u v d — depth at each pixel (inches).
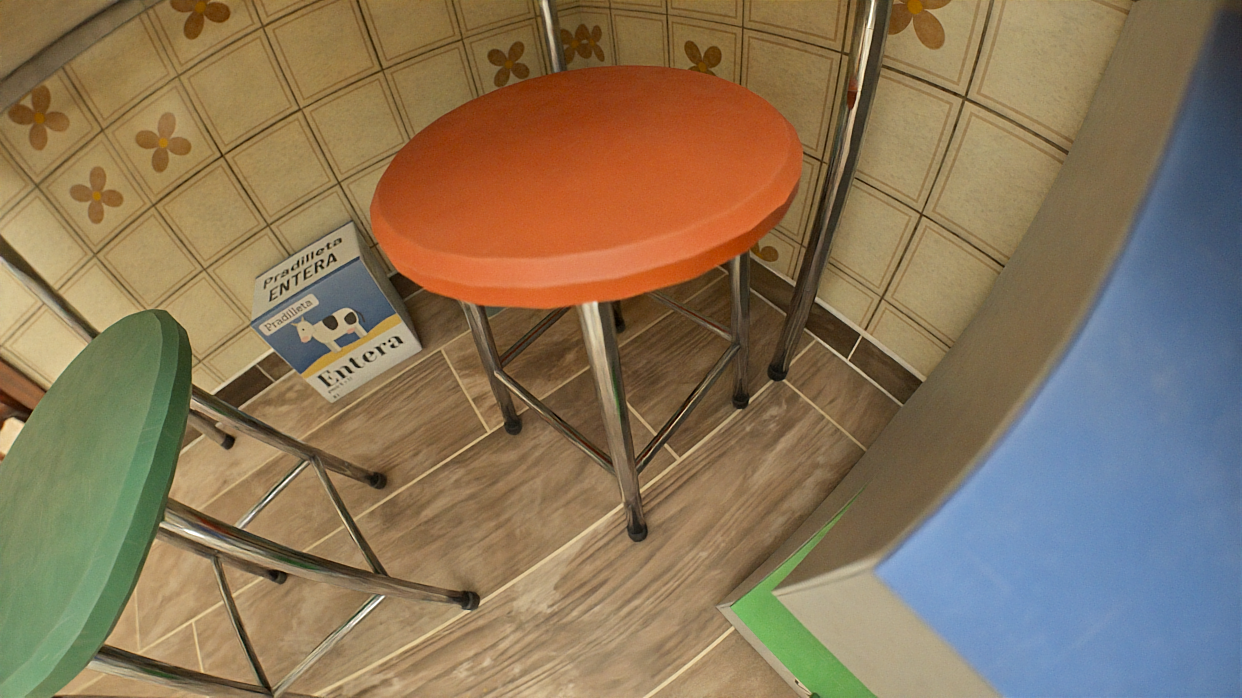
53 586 3.08
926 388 14.66
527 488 22.20
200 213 18.94
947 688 3.52
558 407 25.43
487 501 21.84
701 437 23.17
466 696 14.93
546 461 23.18
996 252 13.72
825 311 24.66
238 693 8.22
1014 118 10.37
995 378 4.48
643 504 21.03
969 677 3.02
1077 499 2.28
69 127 10.19
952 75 11.58
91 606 3.24
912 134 14.56
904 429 11.56
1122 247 2.13
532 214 8.23
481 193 9.07
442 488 22.49
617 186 8.57
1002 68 9.73
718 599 17.38
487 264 7.48
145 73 12.20
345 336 24.75
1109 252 2.34
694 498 20.92
